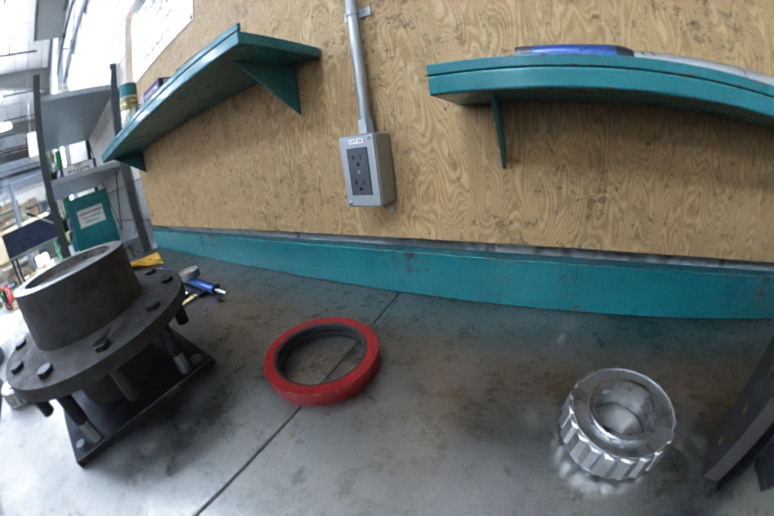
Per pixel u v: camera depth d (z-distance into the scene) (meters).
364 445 0.238
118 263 0.278
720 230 0.234
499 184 0.378
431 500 0.177
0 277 4.019
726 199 0.218
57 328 0.185
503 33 0.296
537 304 0.405
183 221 0.842
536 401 0.254
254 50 0.317
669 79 0.146
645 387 0.190
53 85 2.626
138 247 1.349
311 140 0.489
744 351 0.183
